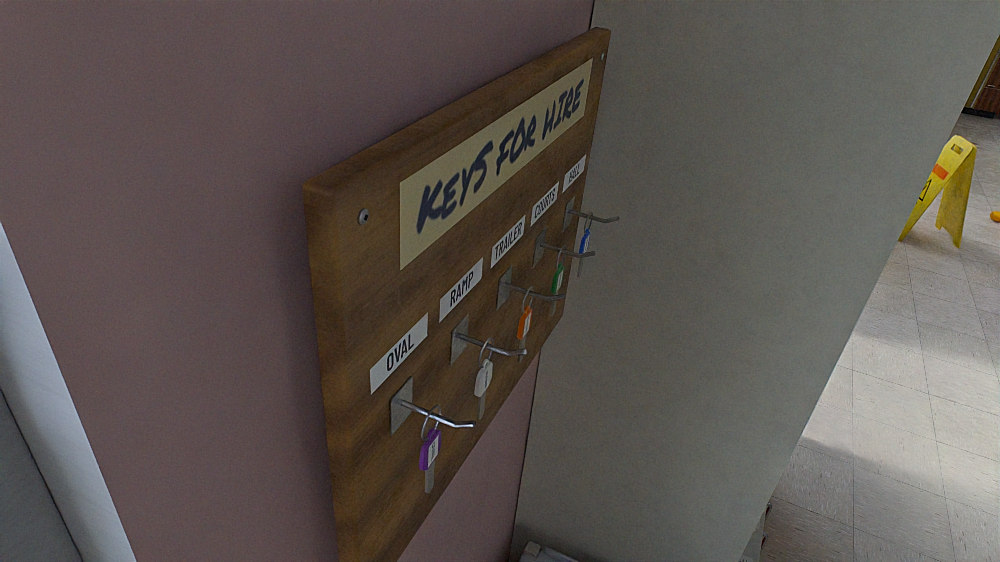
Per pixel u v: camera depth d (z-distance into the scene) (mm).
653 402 813
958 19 501
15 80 175
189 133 233
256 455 332
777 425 750
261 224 282
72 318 212
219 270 267
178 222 240
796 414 732
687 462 836
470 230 405
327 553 445
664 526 911
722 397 764
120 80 202
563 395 874
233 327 286
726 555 886
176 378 263
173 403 266
